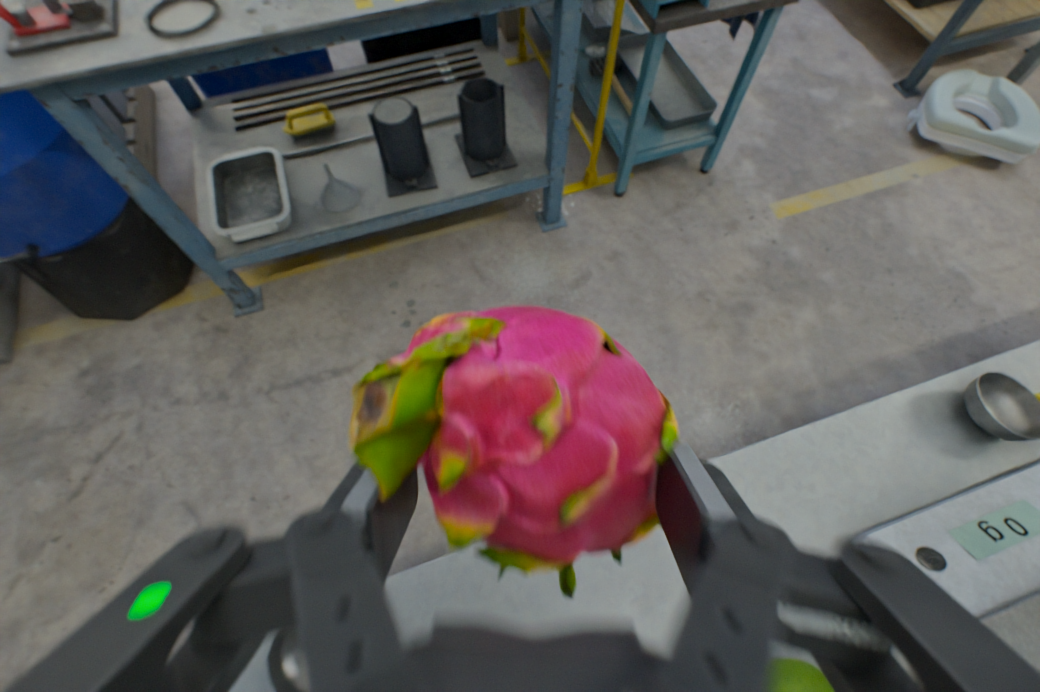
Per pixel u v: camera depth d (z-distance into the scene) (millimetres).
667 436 125
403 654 62
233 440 1398
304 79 1715
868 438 511
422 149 1464
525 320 114
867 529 472
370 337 1540
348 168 1531
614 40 1336
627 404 120
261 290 1617
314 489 1338
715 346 1524
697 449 1384
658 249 1686
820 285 1621
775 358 1506
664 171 1843
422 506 1318
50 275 1386
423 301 1597
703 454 1377
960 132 1773
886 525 455
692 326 1555
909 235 1710
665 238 1707
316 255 1678
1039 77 2071
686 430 1408
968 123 1749
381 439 100
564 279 1634
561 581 172
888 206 1767
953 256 1671
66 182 1190
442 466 103
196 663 89
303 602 70
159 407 1441
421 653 69
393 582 453
